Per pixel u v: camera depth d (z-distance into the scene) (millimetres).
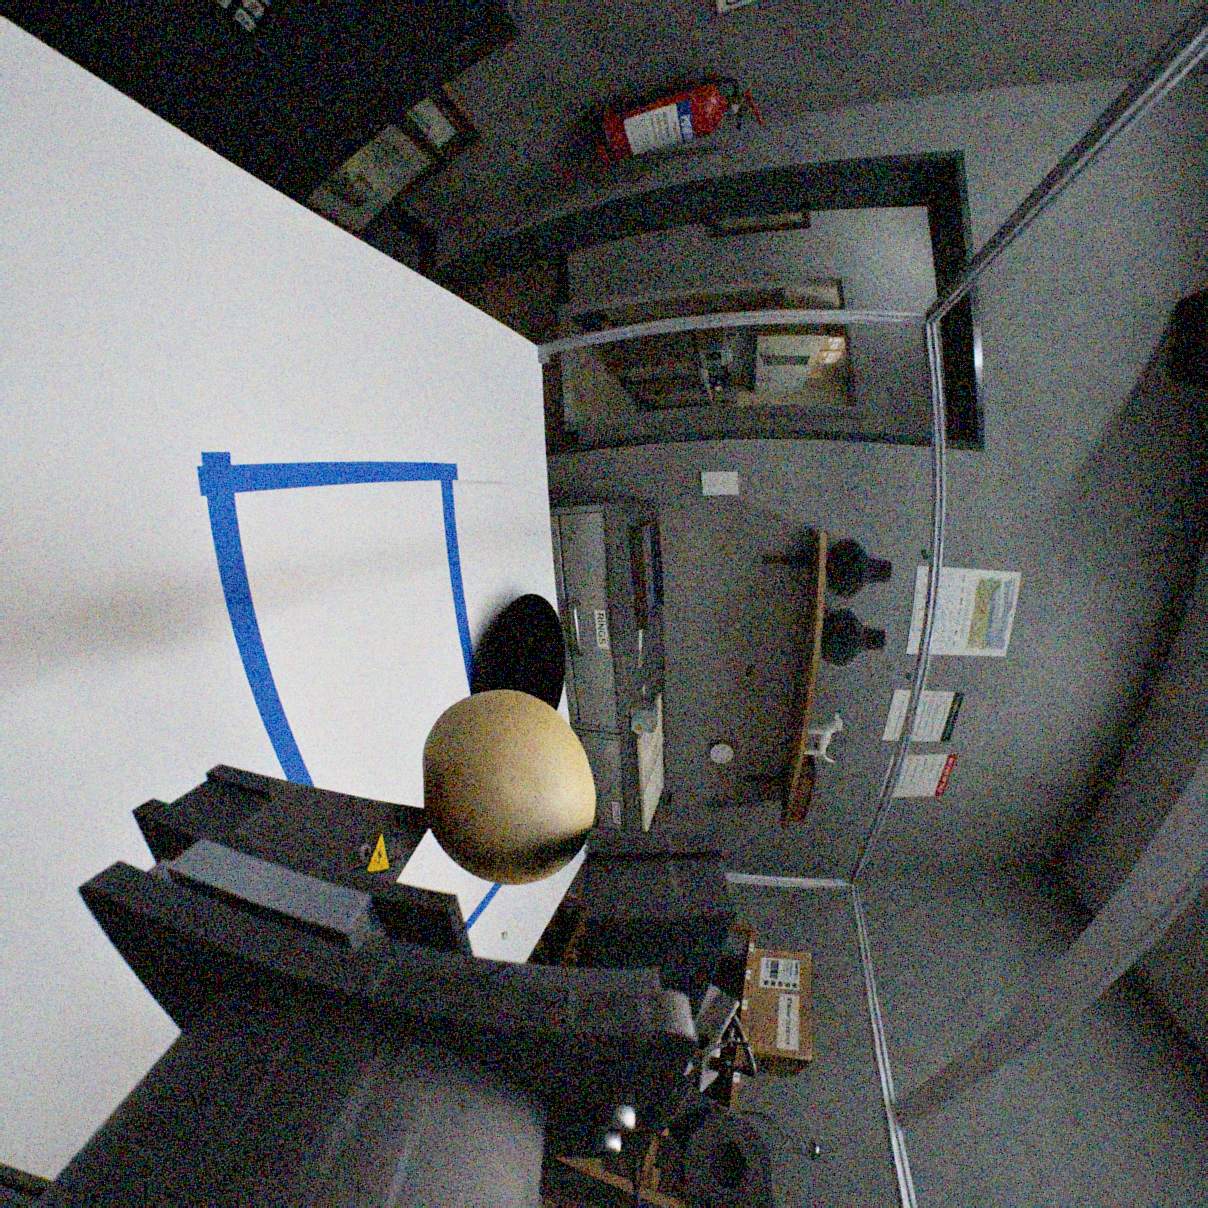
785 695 1298
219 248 168
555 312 2413
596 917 51
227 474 223
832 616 1066
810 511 1102
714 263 2013
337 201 736
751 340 3684
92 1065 100
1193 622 644
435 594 498
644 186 886
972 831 1164
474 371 518
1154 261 462
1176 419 558
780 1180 480
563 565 933
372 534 390
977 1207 343
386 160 675
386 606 418
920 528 989
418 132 623
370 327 328
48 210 84
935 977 859
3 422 93
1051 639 892
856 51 462
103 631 149
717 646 1330
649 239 2070
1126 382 593
